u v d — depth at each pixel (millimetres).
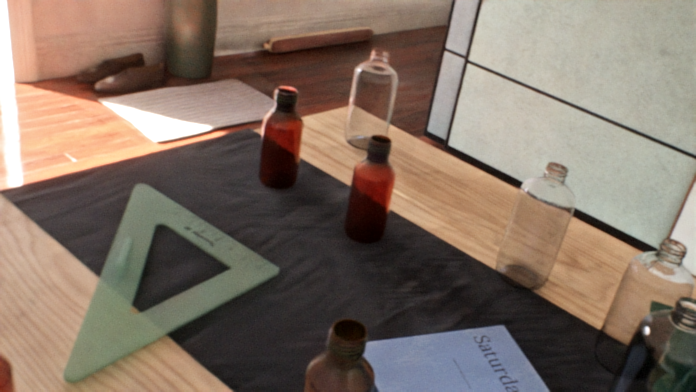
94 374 495
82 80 2634
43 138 2219
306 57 3489
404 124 2982
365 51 3793
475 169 949
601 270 780
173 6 2758
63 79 2643
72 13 2603
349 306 623
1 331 511
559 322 671
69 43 2630
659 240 2367
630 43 2230
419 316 632
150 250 633
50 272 580
